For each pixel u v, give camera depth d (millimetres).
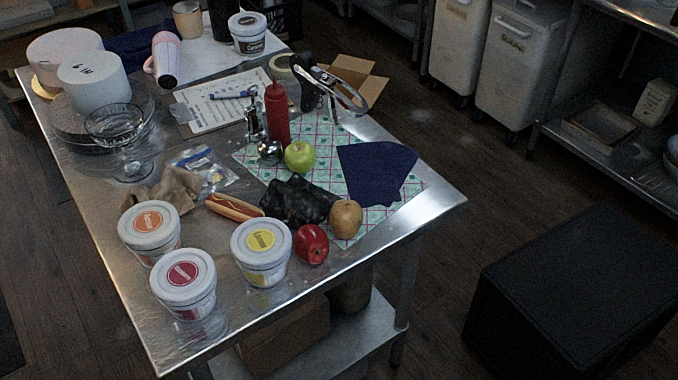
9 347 1943
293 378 1569
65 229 2343
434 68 2918
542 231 2322
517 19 2298
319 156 1327
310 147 1254
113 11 3483
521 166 2614
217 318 1012
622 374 1864
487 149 2704
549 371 1573
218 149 1354
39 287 2130
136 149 1356
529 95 2460
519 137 2769
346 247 1127
